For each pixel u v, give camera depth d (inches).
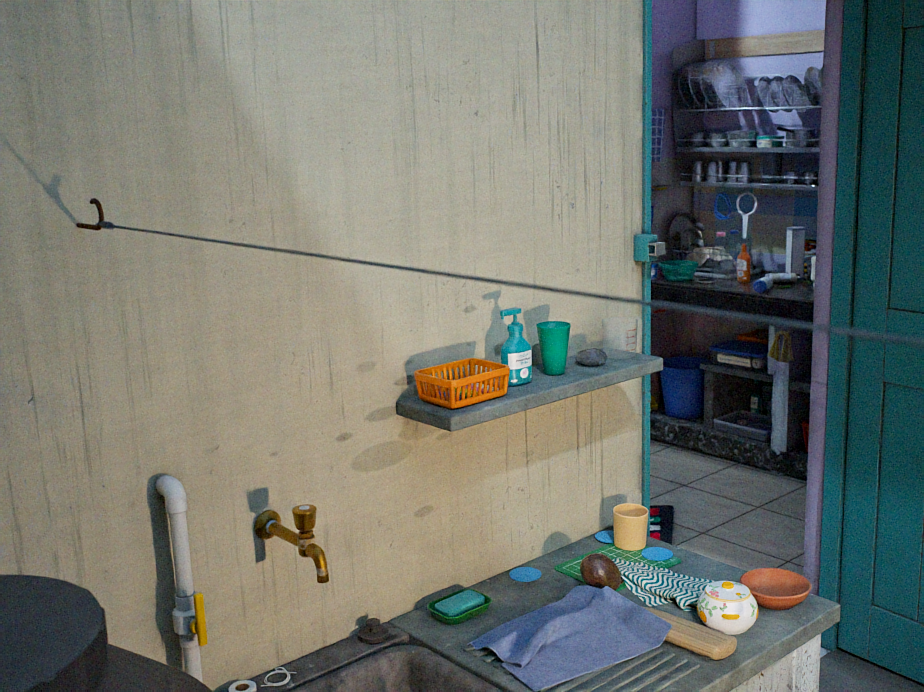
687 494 188.95
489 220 84.89
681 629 77.96
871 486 126.11
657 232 221.36
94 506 66.40
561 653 77.12
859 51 117.52
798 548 164.71
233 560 73.72
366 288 77.80
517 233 87.15
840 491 128.91
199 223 68.30
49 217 61.96
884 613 127.53
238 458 72.79
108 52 62.83
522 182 86.68
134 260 65.77
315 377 75.99
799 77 204.37
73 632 47.92
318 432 76.89
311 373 75.72
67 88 61.57
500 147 84.54
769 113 210.64
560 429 94.24
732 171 213.06
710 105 214.34
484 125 83.11
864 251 121.83
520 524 92.56
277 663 77.48
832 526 130.58
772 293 193.23
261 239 71.47
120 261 65.19
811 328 26.92
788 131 196.58
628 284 97.42
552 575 90.62
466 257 83.88
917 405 120.00
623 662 76.13
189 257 68.17
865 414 125.18
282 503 75.73
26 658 45.74
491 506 89.84
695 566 91.36
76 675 45.79
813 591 135.34
